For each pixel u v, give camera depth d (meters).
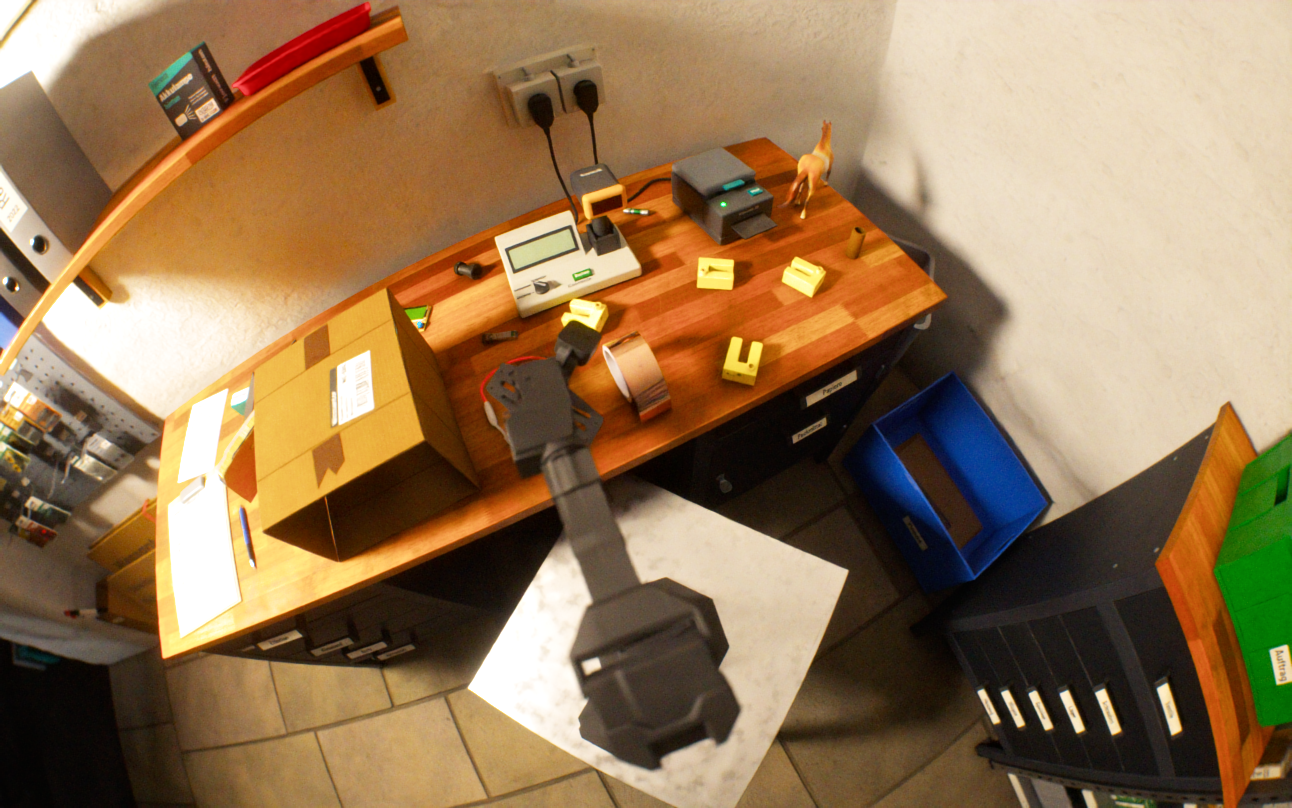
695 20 0.764
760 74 0.933
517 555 1.430
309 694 1.191
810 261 0.821
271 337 0.893
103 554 0.906
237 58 0.434
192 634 0.540
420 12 0.552
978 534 1.284
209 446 0.742
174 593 0.576
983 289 1.107
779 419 0.910
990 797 0.827
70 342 0.520
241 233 0.673
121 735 0.934
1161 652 0.335
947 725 1.000
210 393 0.819
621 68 0.808
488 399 0.732
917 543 1.197
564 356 0.567
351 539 0.625
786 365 0.714
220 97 0.377
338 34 0.387
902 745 1.000
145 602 1.106
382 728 1.144
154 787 0.834
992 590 0.929
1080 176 0.648
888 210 1.342
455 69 0.671
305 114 0.587
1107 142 0.537
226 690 1.166
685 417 0.686
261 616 0.564
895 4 0.832
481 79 0.711
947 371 1.391
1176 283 0.504
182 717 1.070
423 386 0.599
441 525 0.633
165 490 0.698
